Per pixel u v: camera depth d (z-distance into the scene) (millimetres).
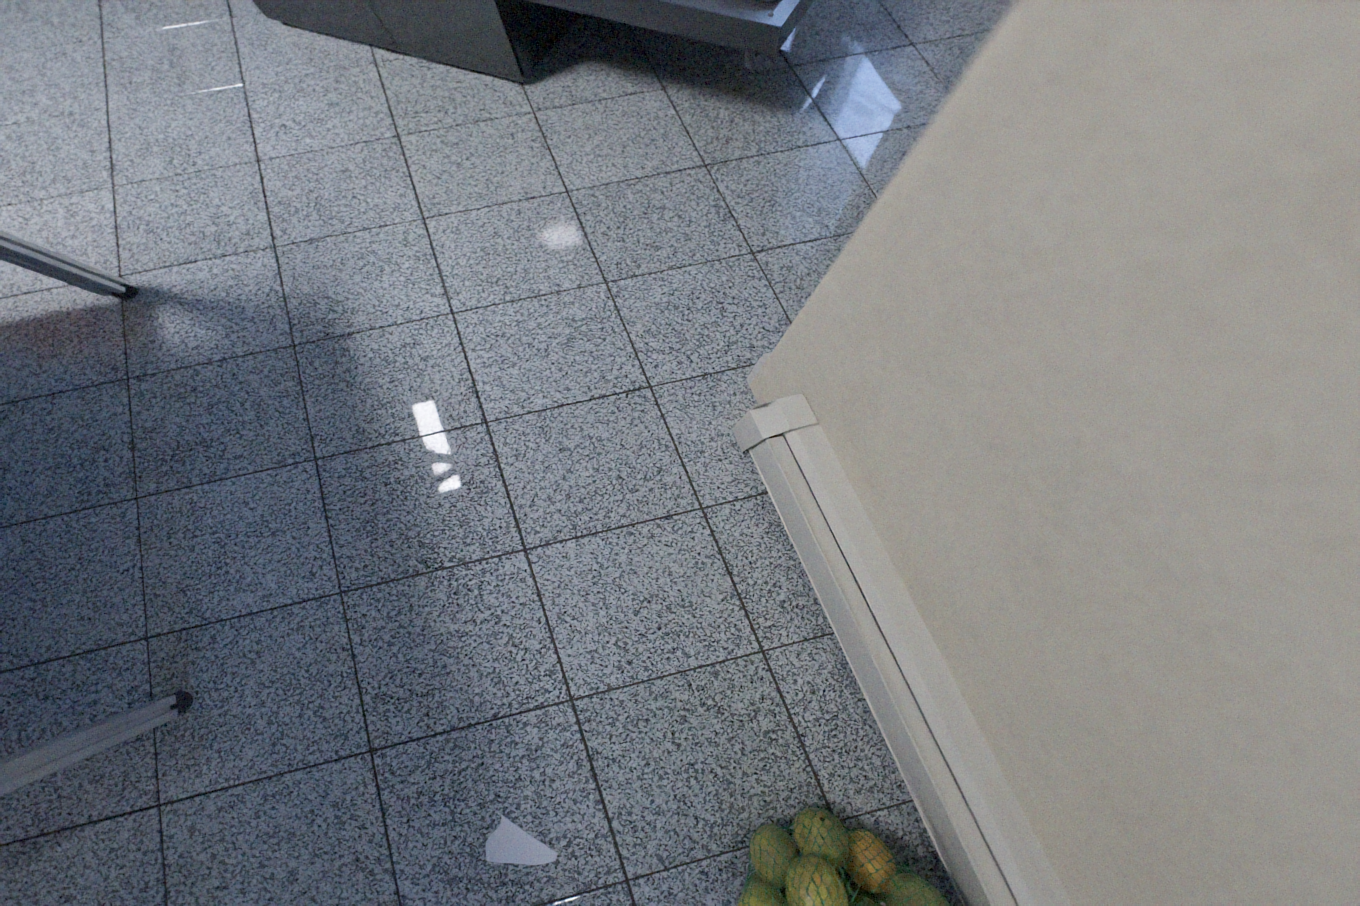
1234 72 125
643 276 804
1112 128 155
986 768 422
